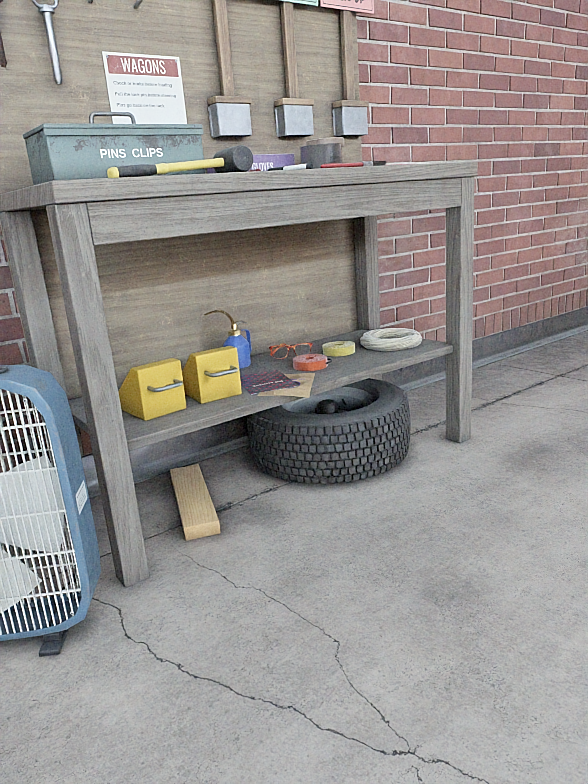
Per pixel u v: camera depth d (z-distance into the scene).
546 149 2.827
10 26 1.411
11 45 1.420
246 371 1.784
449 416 1.978
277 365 1.823
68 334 1.630
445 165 1.662
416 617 1.183
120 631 1.211
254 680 1.059
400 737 0.926
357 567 1.358
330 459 1.714
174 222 1.245
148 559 1.455
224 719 0.984
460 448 1.934
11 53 1.423
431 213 2.470
